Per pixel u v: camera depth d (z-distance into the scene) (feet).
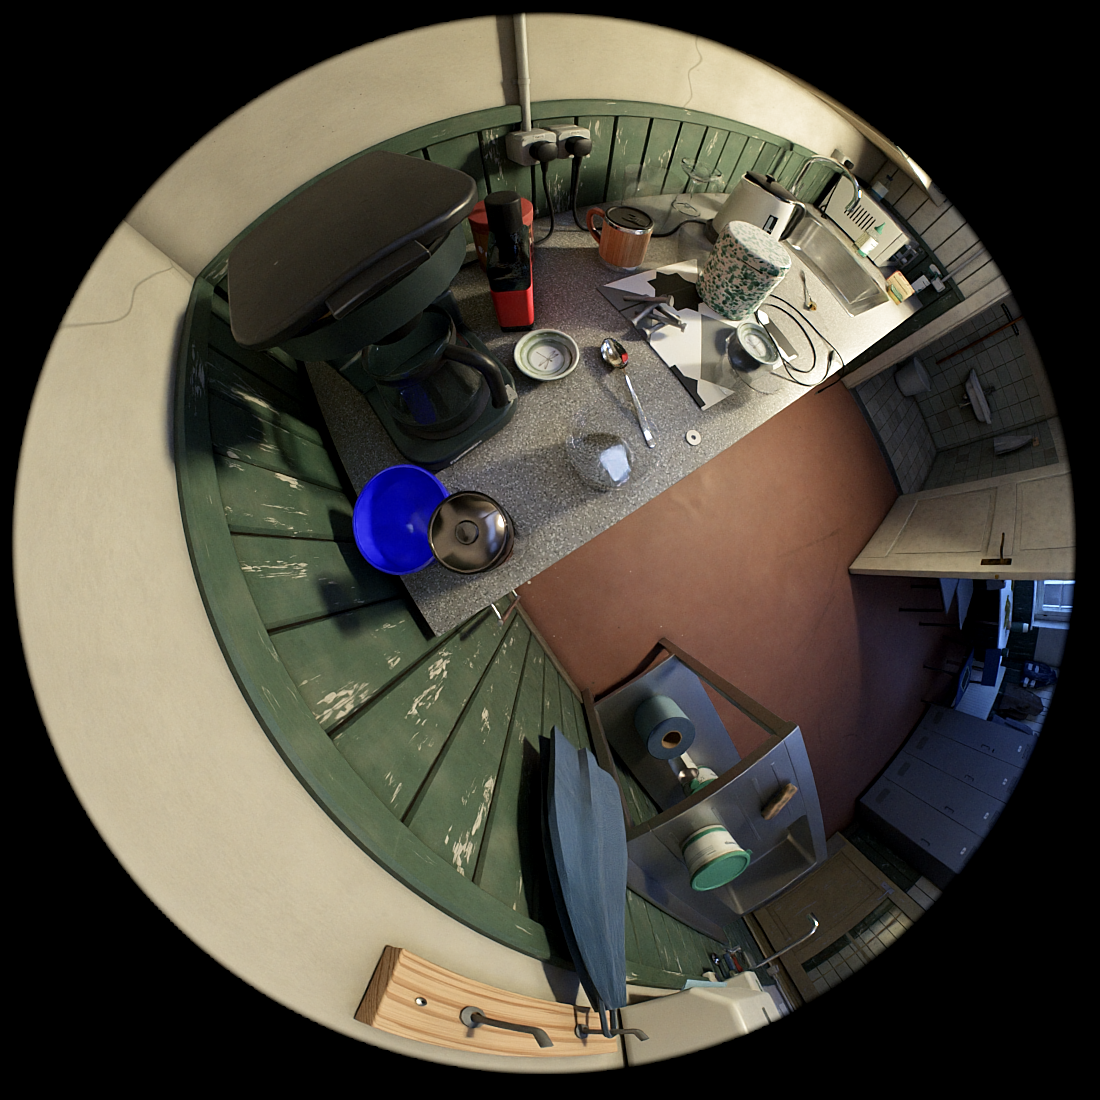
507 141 0.804
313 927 0.165
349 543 1.321
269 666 0.536
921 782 2.451
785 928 2.132
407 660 1.220
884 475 4.423
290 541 0.915
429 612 1.465
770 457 4.463
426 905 0.414
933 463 4.386
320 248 0.373
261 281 0.374
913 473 4.412
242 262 0.383
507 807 1.074
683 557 4.428
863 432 4.460
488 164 0.956
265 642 0.563
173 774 0.177
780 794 1.417
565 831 0.934
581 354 1.500
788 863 1.691
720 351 1.486
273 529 0.847
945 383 3.063
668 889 1.463
